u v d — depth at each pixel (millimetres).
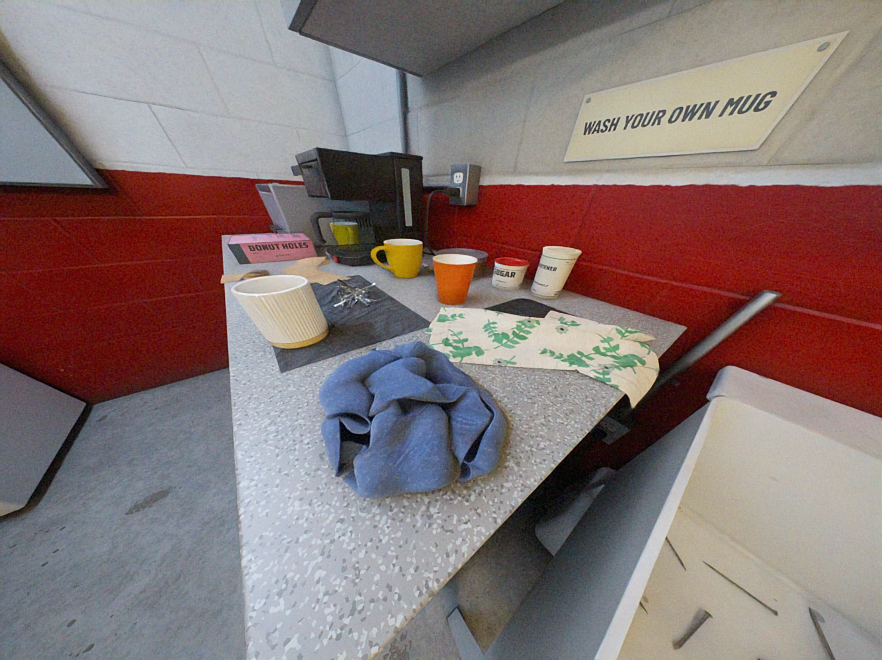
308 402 232
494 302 471
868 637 299
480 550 693
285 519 149
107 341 985
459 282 407
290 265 638
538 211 527
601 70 359
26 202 702
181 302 1049
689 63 298
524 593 621
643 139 354
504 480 175
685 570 349
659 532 184
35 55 594
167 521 723
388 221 682
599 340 323
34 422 837
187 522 723
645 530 195
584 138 407
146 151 768
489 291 525
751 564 358
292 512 153
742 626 304
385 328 362
